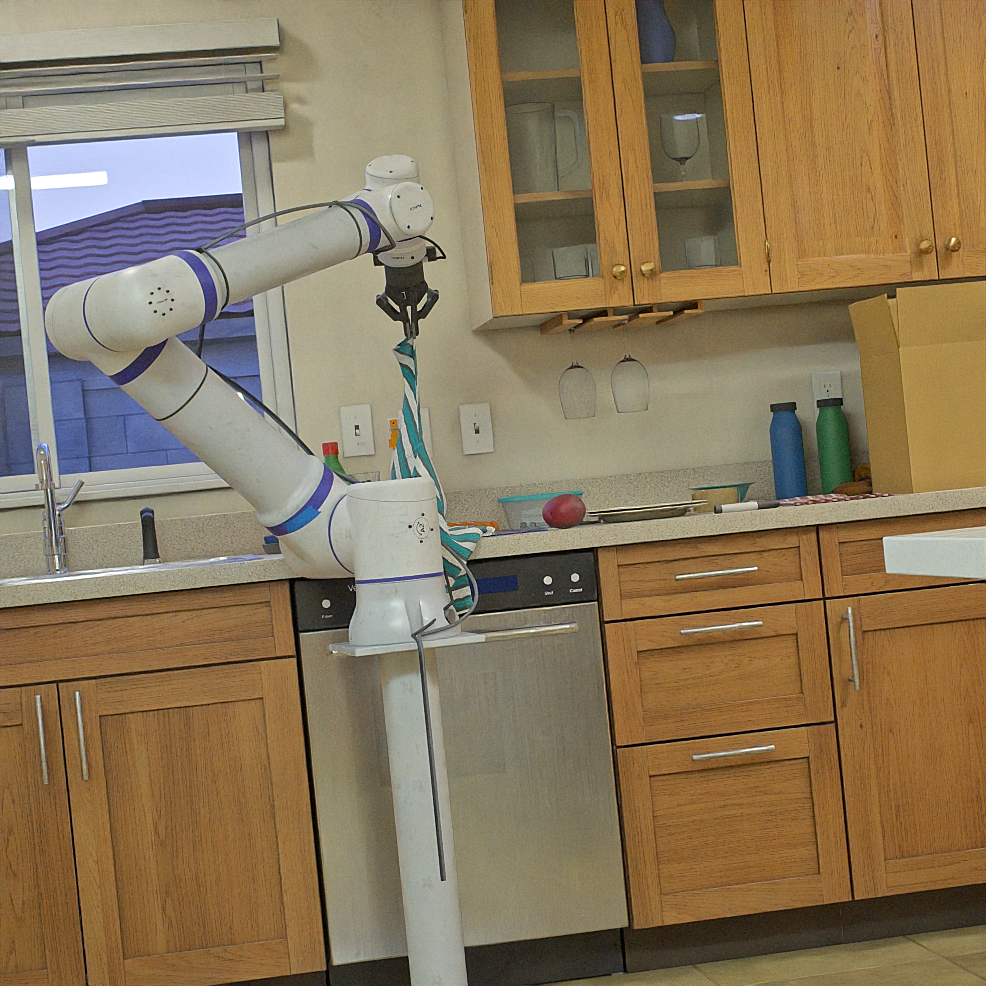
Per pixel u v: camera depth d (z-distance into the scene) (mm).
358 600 3777
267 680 4149
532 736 4225
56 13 4701
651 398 4905
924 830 4368
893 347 4440
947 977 4060
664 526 4249
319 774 4157
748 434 4941
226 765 4142
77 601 4094
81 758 4049
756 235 4614
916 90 4676
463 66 4595
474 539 4164
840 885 4329
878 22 4672
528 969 4323
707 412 4926
